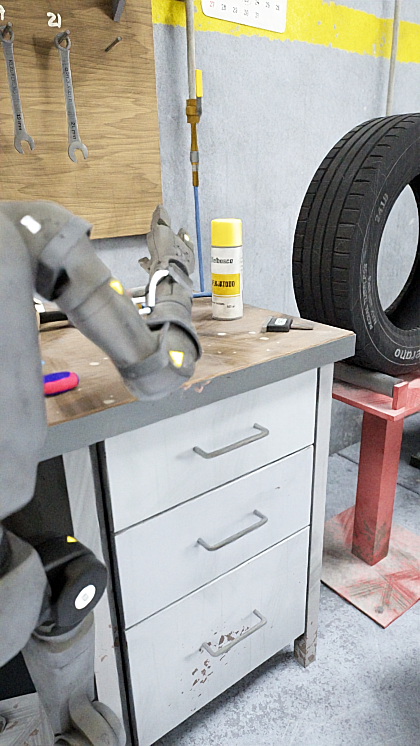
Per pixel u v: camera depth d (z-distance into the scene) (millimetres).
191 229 1511
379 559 1612
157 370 566
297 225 1170
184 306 681
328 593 1517
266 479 983
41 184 1206
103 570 674
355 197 1058
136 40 1247
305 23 1555
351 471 2123
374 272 1141
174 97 1368
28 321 485
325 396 1039
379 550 1596
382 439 1446
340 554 1651
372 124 1158
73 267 525
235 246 1038
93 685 808
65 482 735
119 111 1269
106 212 1319
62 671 709
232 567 993
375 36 1740
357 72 1736
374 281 1150
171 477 836
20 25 1094
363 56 1732
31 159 1178
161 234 792
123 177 1321
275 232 1709
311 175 1737
